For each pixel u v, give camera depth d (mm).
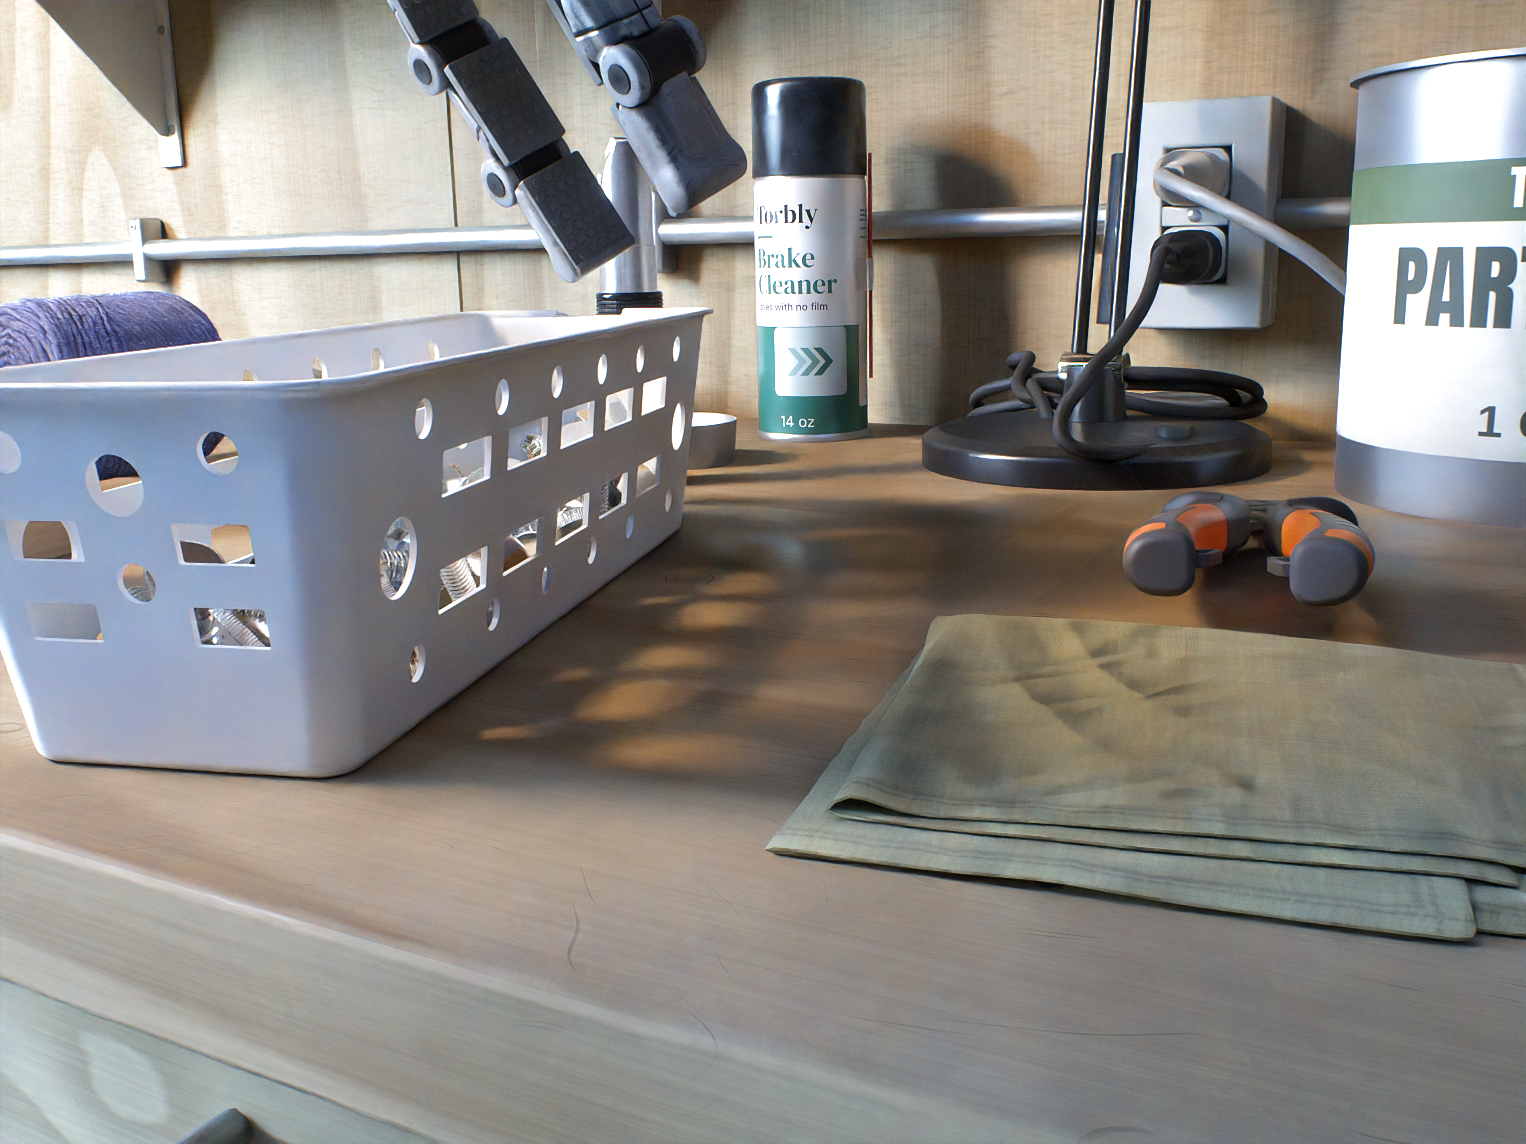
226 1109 343
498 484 359
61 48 1174
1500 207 509
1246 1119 177
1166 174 644
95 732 306
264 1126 338
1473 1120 175
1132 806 263
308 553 279
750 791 289
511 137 430
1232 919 229
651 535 511
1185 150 691
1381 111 552
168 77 1114
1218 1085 184
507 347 344
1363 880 236
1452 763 280
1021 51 795
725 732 324
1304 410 763
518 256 993
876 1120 188
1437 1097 180
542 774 301
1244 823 254
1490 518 531
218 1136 333
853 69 845
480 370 337
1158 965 215
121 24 1080
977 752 293
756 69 875
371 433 287
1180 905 234
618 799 286
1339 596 368
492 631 369
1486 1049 190
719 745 316
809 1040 197
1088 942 223
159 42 1111
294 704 292
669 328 497
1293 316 756
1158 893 234
